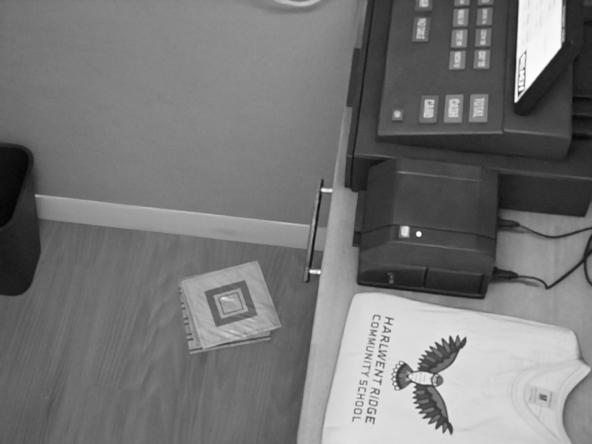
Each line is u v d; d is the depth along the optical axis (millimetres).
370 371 1709
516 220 1884
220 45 2385
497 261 1844
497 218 1740
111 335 2824
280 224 2881
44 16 2384
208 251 2949
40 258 2939
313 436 1689
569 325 1784
